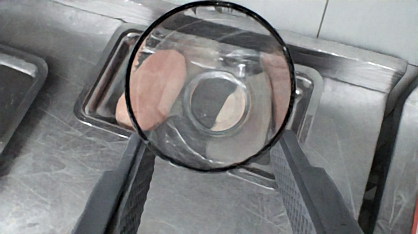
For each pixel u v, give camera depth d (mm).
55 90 544
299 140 420
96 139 501
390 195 419
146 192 170
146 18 540
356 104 469
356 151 445
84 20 593
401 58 443
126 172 149
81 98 485
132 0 516
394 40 419
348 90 479
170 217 444
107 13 577
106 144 496
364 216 1029
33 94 523
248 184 446
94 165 486
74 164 490
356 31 432
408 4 361
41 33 595
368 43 443
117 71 528
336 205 127
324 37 467
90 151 495
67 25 593
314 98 438
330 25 441
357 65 438
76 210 464
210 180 455
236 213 434
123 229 126
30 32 599
